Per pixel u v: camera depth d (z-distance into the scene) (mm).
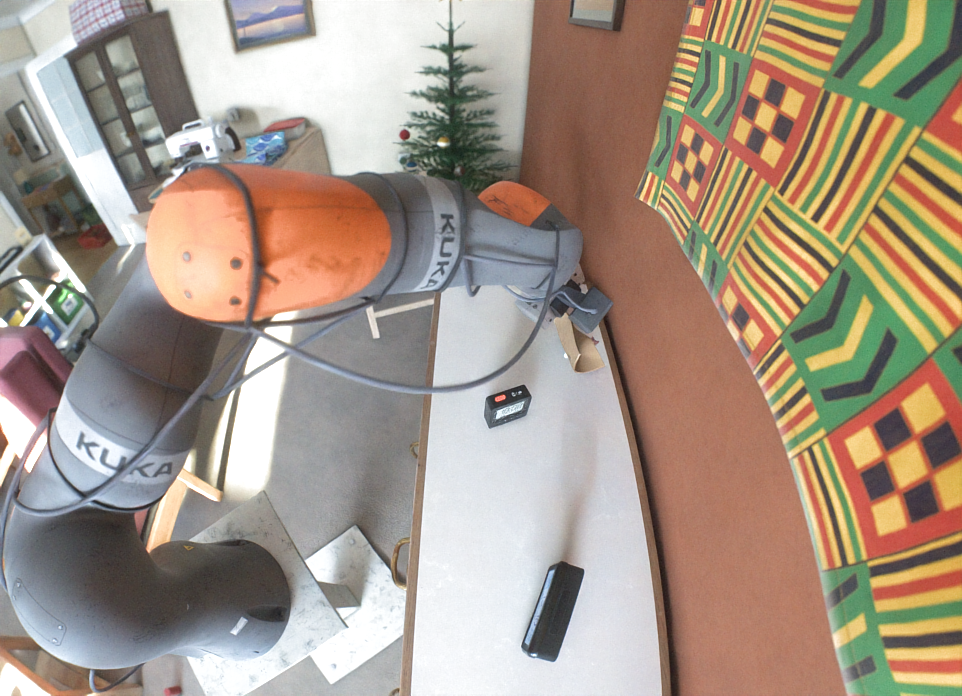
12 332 538
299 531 1239
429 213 333
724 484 398
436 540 548
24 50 1118
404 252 314
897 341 130
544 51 1428
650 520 555
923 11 62
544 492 600
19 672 391
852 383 165
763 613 267
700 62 292
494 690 390
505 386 746
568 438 667
